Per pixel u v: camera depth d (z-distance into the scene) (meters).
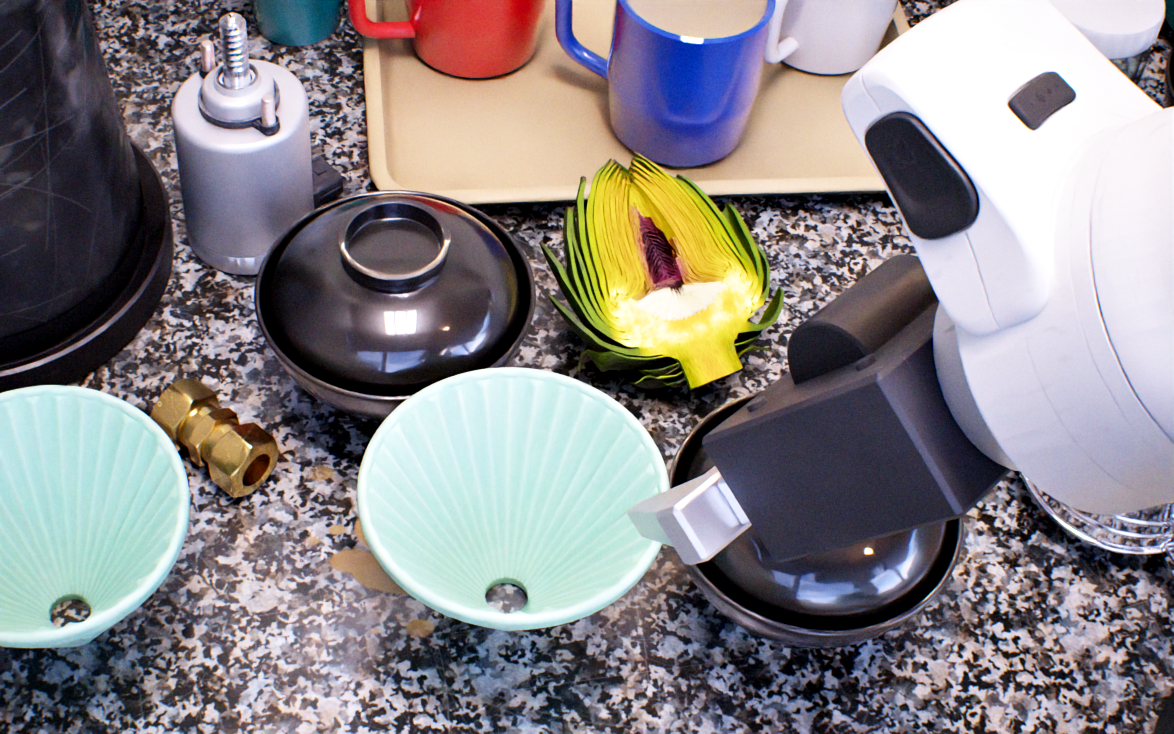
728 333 0.774
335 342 0.701
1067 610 0.729
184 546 0.719
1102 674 0.709
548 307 0.816
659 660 0.702
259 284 0.732
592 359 0.769
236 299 0.807
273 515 0.733
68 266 0.737
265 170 0.766
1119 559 0.747
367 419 0.726
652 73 0.826
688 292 0.774
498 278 0.726
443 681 0.689
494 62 0.896
